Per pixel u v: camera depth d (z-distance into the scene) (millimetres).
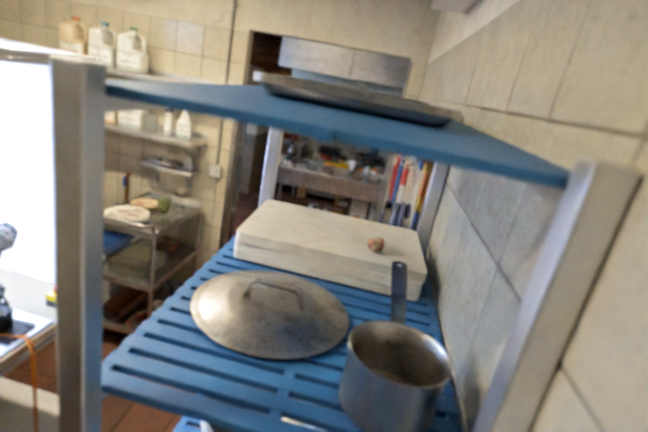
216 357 607
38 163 1691
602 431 300
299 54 6087
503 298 534
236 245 920
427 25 2574
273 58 7084
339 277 897
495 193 664
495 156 406
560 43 533
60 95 370
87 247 421
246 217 5597
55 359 2571
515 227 547
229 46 2787
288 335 663
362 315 794
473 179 824
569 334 357
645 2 365
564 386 355
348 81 6991
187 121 2852
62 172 393
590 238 330
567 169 417
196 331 666
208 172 3098
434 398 513
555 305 351
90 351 468
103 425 2195
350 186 4871
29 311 1646
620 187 316
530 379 374
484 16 1092
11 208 1782
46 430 1850
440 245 1007
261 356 615
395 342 622
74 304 436
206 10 2765
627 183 314
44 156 1676
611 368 302
